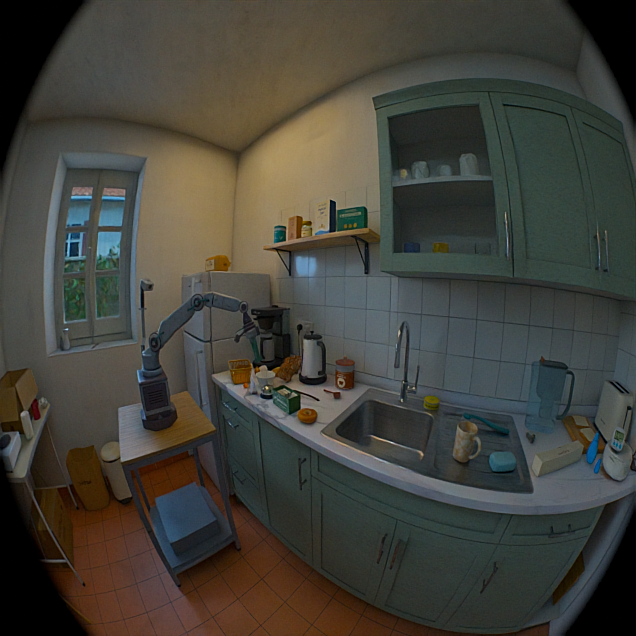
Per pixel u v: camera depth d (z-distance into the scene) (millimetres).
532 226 496
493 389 837
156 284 1492
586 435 320
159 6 304
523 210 512
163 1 292
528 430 593
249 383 1214
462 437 573
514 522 340
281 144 1631
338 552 771
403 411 978
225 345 1395
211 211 1894
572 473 270
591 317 449
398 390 1144
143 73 658
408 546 570
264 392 1054
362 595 688
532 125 412
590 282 329
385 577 615
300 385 1238
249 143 1903
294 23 733
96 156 815
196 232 1785
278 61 1001
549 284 539
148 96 872
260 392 1116
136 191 1356
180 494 1042
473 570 399
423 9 538
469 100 562
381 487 637
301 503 888
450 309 971
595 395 404
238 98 1272
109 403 1090
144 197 1290
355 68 1071
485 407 849
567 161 333
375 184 1174
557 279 440
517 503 330
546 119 355
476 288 883
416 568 543
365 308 1263
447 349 988
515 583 272
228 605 632
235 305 1007
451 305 967
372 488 658
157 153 1307
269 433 984
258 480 1092
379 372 1228
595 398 402
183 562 682
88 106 501
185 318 909
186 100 1108
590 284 330
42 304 512
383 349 1207
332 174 1347
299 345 1597
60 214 662
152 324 1477
